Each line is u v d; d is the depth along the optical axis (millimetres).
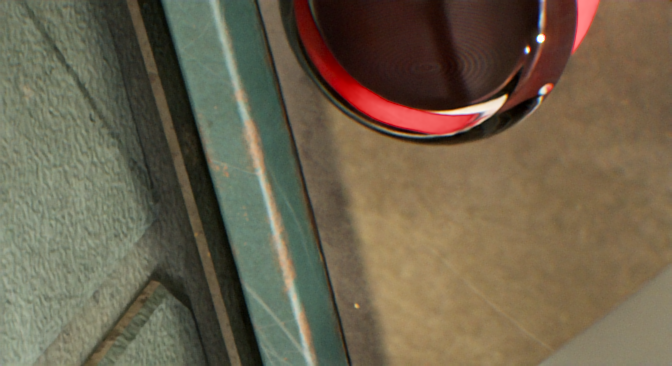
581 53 348
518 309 383
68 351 457
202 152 506
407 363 401
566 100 354
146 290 488
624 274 368
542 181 365
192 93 372
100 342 469
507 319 385
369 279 394
